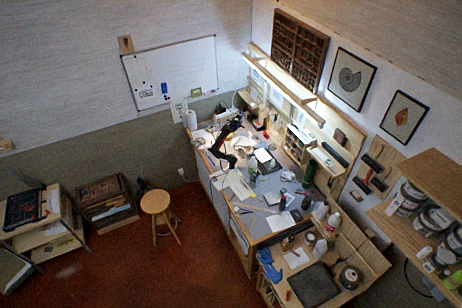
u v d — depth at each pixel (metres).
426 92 1.336
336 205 2.028
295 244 2.303
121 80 2.442
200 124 3.145
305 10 1.937
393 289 2.074
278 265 2.181
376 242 2.043
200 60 2.651
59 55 2.094
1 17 1.801
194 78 2.754
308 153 2.331
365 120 1.749
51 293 2.818
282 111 2.589
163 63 2.503
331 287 2.014
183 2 2.243
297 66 2.152
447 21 1.175
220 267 2.983
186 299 2.760
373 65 1.556
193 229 3.310
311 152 2.165
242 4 2.478
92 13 2.011
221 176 2.602
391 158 1.646
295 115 2.440
